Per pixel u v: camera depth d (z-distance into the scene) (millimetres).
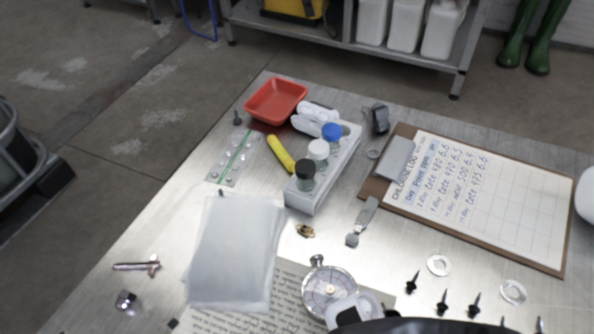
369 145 585
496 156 559
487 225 485
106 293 445
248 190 535
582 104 1831
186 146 1716
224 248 476
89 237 1428
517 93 1893
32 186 1484
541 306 423
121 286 450
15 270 1350
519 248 464
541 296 430
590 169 463
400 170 537
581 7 1955
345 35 1871
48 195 1507
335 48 2182
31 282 1319
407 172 543
